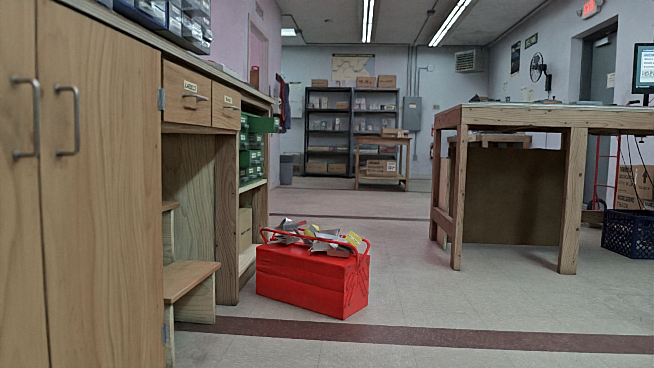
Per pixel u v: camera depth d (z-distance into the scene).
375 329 1.538
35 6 0.580
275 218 3.785
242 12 4.439
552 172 2.658
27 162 0.575
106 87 0.757
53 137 0.625
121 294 0.828
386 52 8.705
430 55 8.634
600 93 4.922
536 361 1.312
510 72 7.305
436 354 1.355
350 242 1.629
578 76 5.188
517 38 6.996
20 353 0.567
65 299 0.661
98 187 0.744
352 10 6.439
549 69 5.765
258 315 1.640
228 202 1.690
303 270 1.704
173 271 1.428
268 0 5.588
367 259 1.728
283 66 8.912
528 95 6.490
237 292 1.741
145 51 0.892
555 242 2.695
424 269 2.309
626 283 2.100
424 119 8.762
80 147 0.690
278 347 1.383
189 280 1.340
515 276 2.205
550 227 2.690
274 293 1.803
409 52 8.665
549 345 1.421
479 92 8.617
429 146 8.803
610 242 2.852
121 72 0.804
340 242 1.635
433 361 1.310
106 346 0.777
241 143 1.799
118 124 0.801
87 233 0.716
